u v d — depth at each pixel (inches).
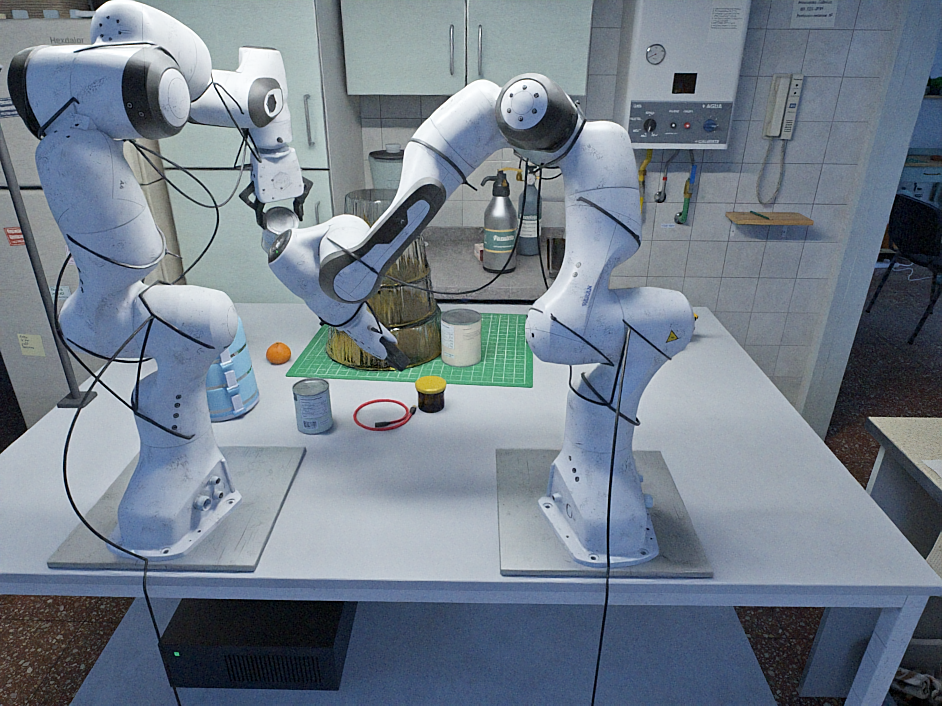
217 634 57.37
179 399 38.60
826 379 105.54
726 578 37.92
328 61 72.49
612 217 35.47
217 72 45.10
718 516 42.94
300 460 48.04
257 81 44.79
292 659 56.90
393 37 75.89
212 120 45.99
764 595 38.40
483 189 96.51
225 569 38.27
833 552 39.86
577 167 36.22
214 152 73.36
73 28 64.72
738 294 102.72
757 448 50.22
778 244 98.98
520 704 57.53
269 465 47.27
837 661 65.53
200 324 36.34
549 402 56.65
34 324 79.45
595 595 38.60
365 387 59.04
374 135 93.50
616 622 65.79
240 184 74.89
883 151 89.73
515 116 34.98
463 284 80.62
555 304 35.76
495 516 42.91
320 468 47.72
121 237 32.16
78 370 82.16
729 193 95.80
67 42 65.31
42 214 73.29
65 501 44.13
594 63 88.55
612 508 38.46
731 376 61.19
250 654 56.71
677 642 63.57
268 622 58.61
